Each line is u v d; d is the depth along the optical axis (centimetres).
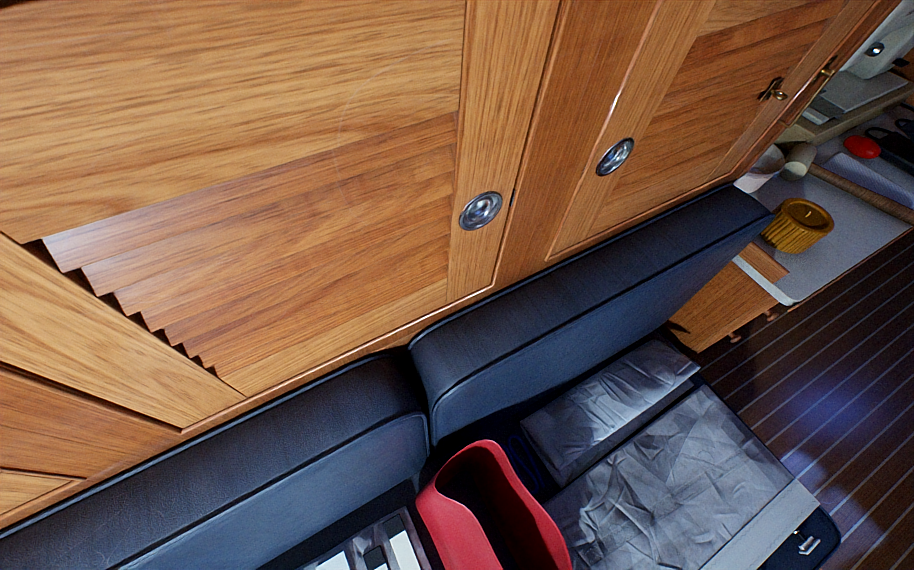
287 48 17.1
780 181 86.7
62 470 33.3
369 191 26.5
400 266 35.5
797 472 122.5
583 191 41.7
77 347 24.0
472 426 66.1
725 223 59.0
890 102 96.1
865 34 46.2
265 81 17.7
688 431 80.1
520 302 50.3
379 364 46.0
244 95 17.7
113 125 16.1
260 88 17.8
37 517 36.1
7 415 25.4
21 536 35.2
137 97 15.7
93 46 13.9
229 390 36.9
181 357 29.7
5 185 15.8
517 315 49.1
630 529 70.4
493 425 78.4
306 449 39.8
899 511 117.5
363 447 42.1
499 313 49.3
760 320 152.0
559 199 40.4
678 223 58.8
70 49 13.7
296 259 28.5
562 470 78.0
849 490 120.2
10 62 13.2
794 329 150.4
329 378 44.2
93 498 37.1
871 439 128.8
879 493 120.0
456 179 29.7
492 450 64.0
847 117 90.2
